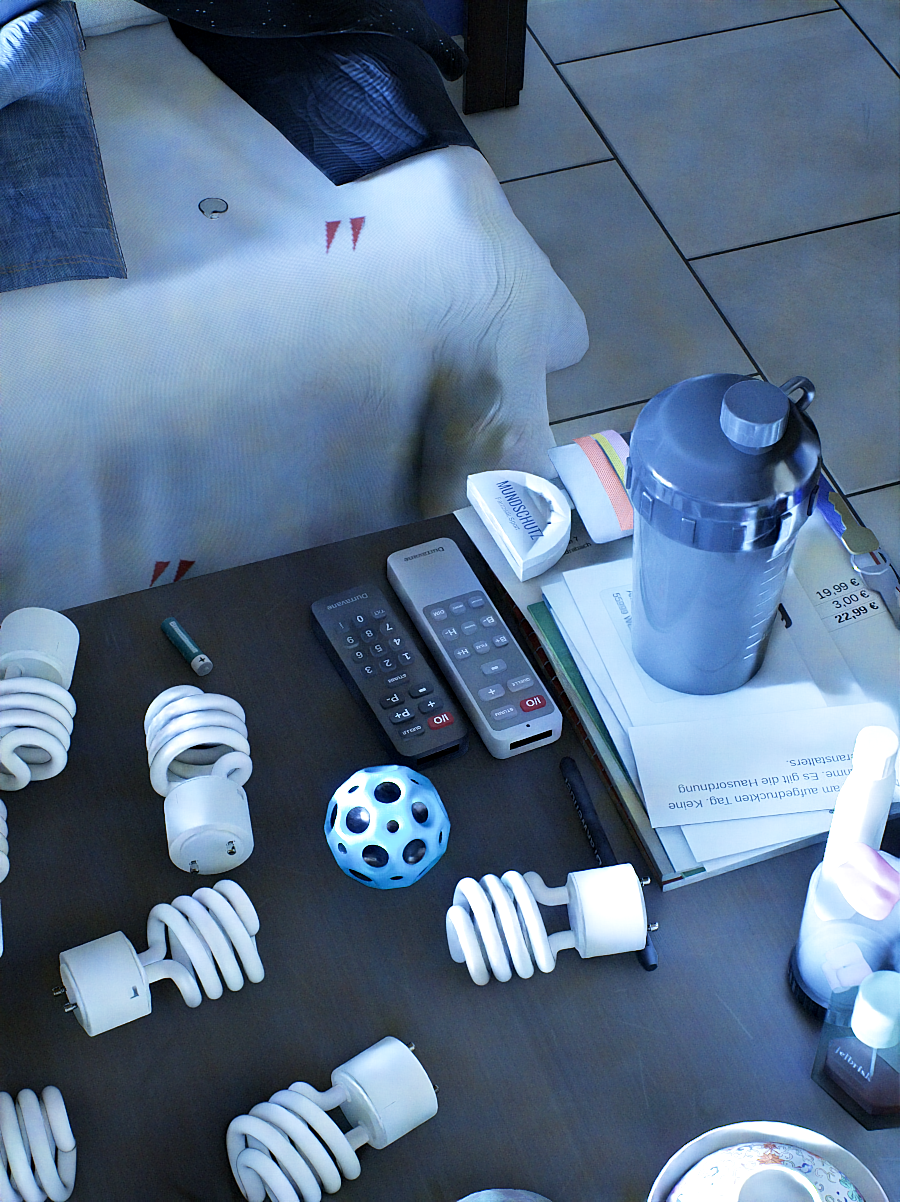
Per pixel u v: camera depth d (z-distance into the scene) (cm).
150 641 142.2
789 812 131.3
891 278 235.9
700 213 242.1
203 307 157.4
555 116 252.4
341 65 172.9
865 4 267.8
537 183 244.7
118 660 141.1
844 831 123.5
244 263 158.6
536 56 259.6
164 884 130.5
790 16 266.0
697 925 129.4
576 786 134.4
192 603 144.3
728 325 230.9
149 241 160.5
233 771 133.2
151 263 158.5
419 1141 120.3
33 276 156.3
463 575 143.6
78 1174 118.6
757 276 235.6
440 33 179.2
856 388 225.1
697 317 231.3
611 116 252.6
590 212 241.8
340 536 176.5
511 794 135.1
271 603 144.4
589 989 126.5
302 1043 124.0
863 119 253.3
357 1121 118.4
